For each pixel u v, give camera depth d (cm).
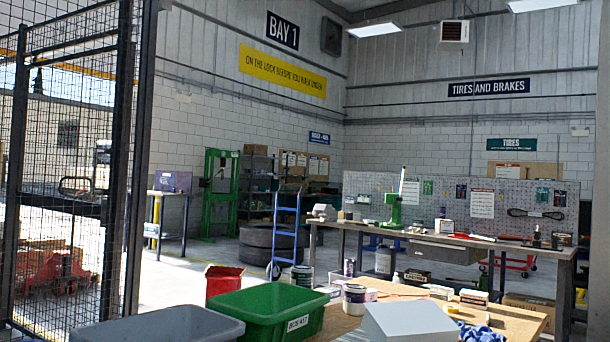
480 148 1110.7
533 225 407.2
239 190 920.6
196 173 883.8
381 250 551.4
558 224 395.4
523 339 160.6
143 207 255.2
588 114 979.9
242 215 995.9
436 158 1173.6
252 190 1000.0
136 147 251.8
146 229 704.2
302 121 1171.0
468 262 372.3
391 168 1246.4
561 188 395.6
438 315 145.0
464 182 445.1
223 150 877.8
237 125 973.0
